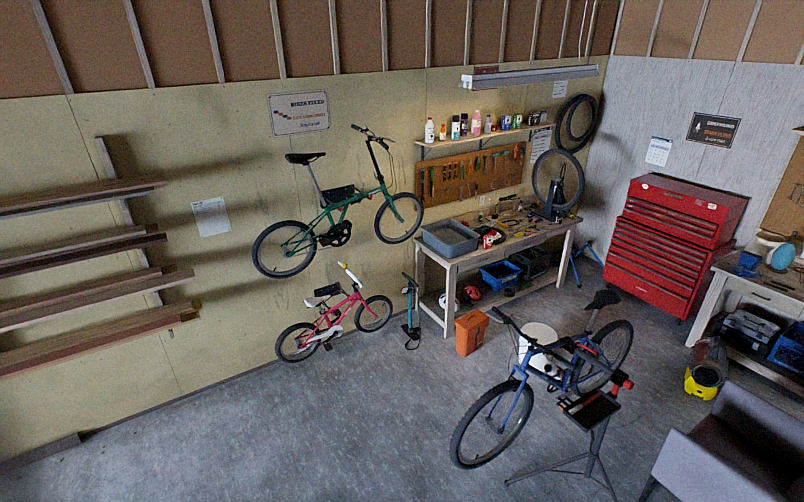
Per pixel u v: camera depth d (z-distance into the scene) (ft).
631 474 9.272
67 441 9.939
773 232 11.912
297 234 10.078
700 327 12.386
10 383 8.909
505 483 9.038
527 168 14.862
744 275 11.005
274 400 11.245
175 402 11.229
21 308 7.924
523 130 12.867
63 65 7.295
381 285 13.445
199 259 9.967
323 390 11.531
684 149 13.420
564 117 14.790
